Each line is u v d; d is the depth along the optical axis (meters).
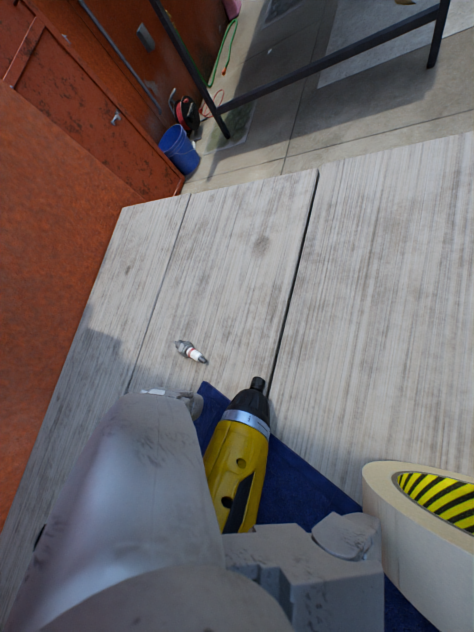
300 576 0.057
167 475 0.055
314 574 0.058
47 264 0.421
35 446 0.435
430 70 1.089
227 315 0.284
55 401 0.441
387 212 0.219
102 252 0.500
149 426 0.069
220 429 0.182
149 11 1.607
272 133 1.531
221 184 1.662
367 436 0.182
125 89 1.549
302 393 0.215
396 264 0.204
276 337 0.244
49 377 0.450
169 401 0.097
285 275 0.258
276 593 0.057
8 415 0.405
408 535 0.092
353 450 0.184
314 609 0.055
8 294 0.382
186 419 0.083
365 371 0.194
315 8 1.648
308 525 0.182
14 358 0.401
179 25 1.822
